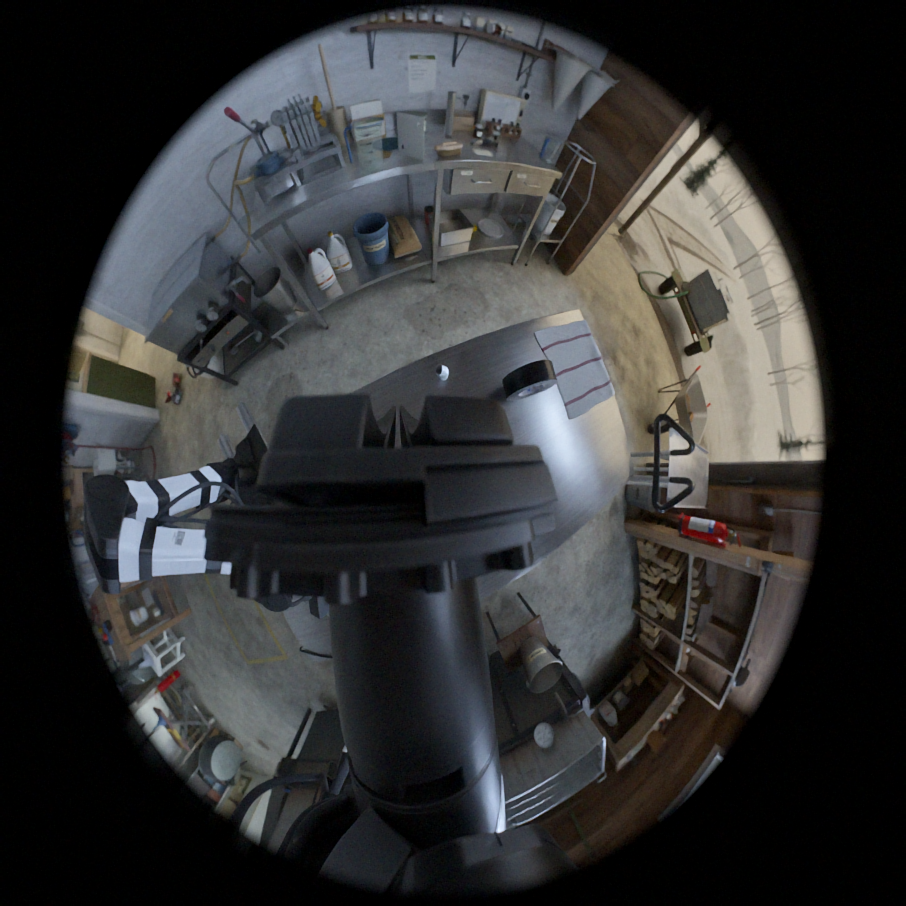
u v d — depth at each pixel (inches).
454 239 46.60
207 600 40.86
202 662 36.39
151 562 3.25
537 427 21.27
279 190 16.80
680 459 22.94
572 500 21.46
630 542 61.07
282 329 42.81
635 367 65.30
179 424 42.43
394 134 21.04
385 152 20.44
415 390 19.96
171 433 41.47
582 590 57.49
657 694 37.79
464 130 22.87
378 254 42.15
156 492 4.99
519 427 21.01
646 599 52.46
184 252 16.25
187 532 5.83
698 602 28.85
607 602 58.87
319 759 24.86
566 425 21.75
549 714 26.82
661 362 69.21
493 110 19.21
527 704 31.64
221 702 35.38
